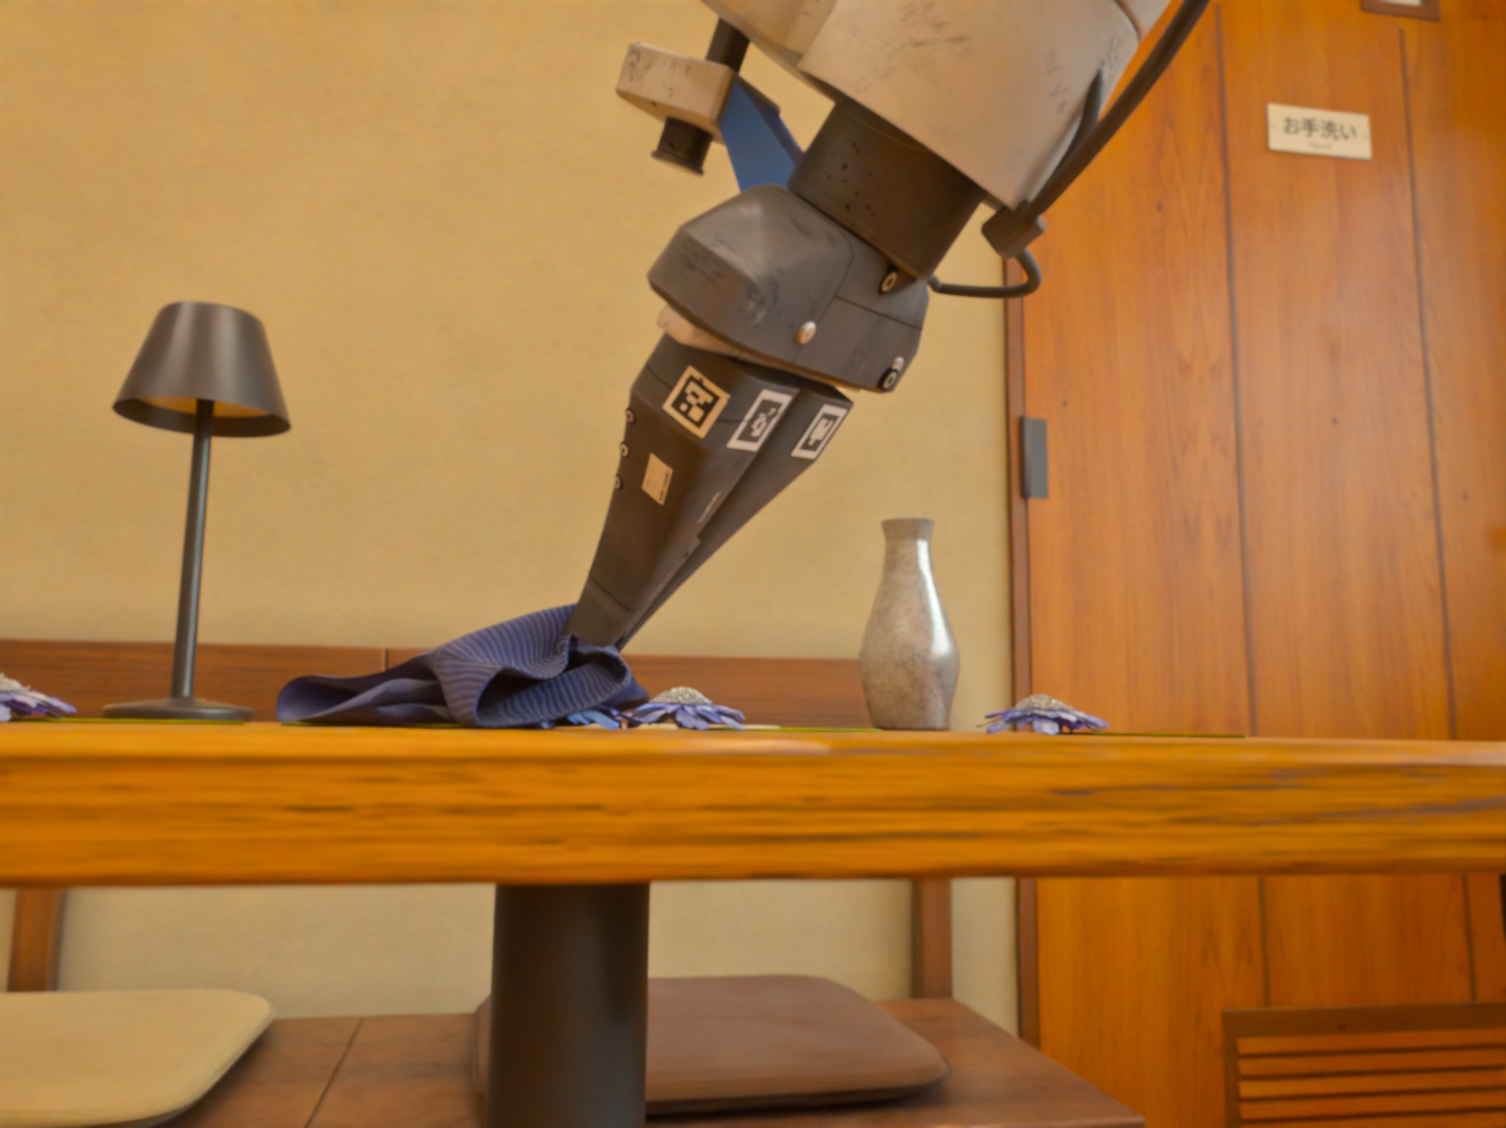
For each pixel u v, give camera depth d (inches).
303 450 50.70
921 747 8.36
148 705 24.34
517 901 18.10
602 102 55.45
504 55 54.89
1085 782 8.50
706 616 52.90
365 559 50.53
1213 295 59.59
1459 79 64.33
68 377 49.36
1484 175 63.73
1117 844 8.48
